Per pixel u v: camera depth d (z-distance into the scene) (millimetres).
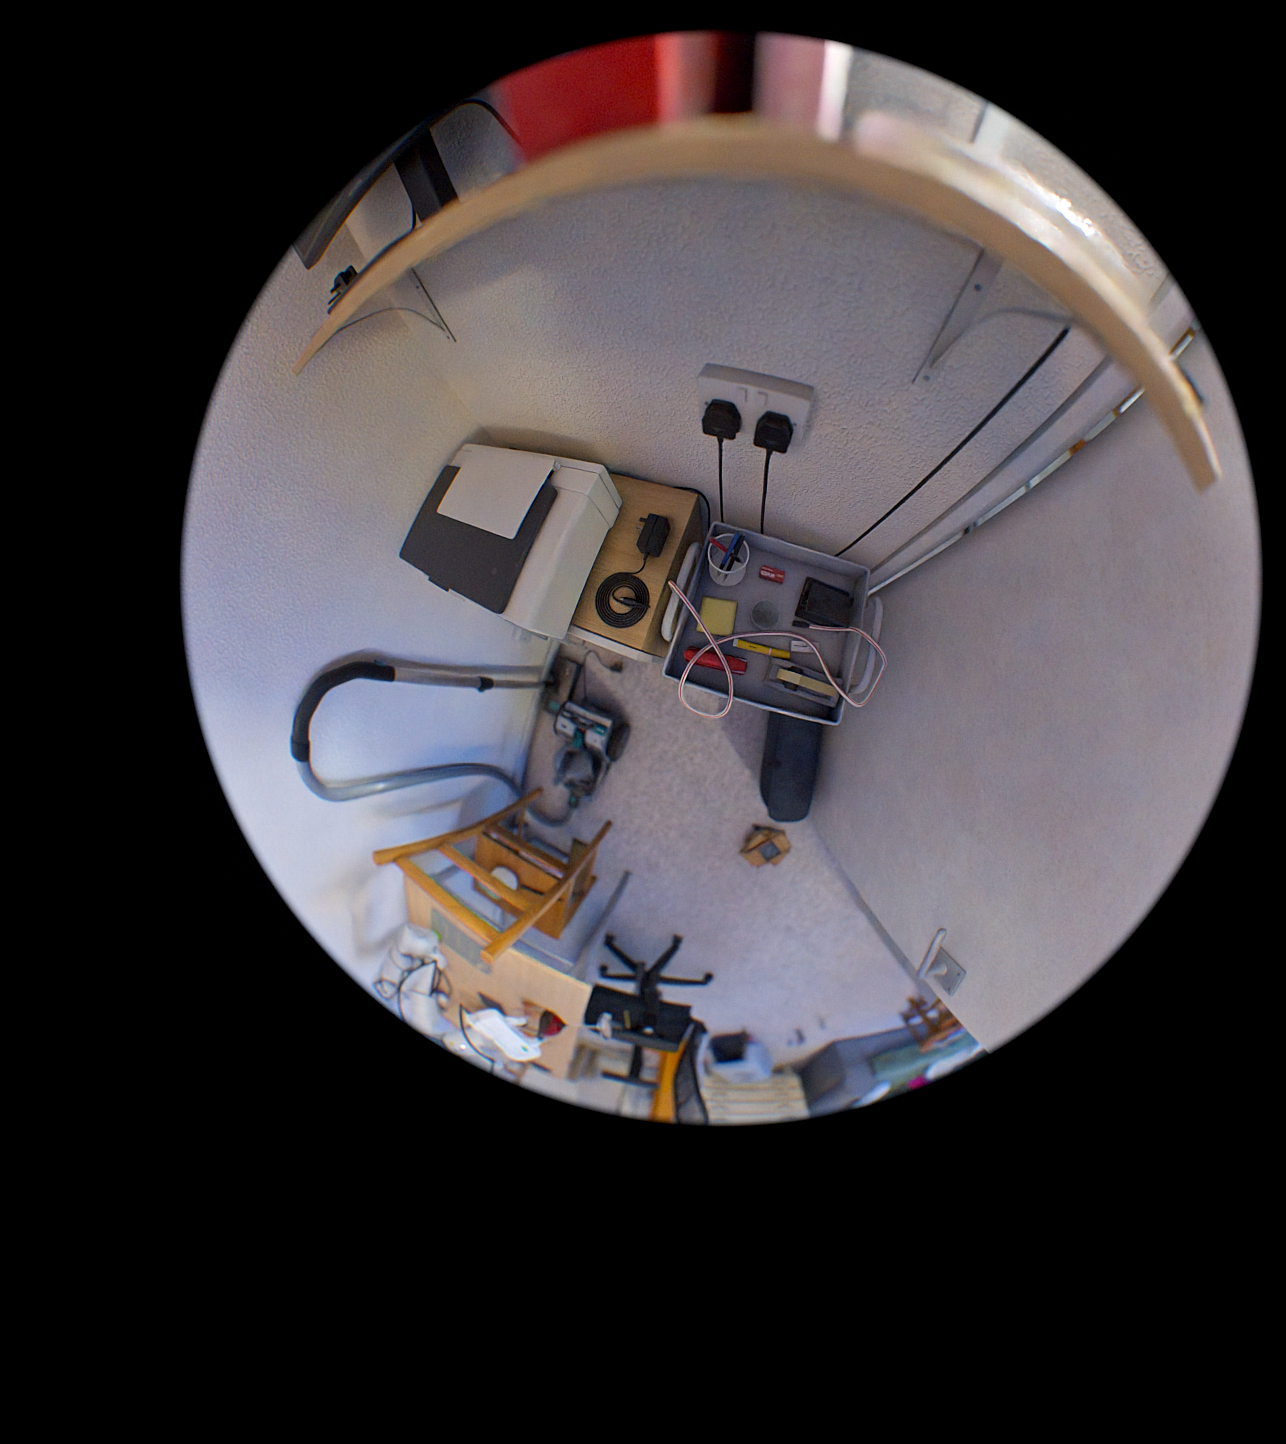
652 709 1232
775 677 590
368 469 326
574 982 295
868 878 476
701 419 404
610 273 233
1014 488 311
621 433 531
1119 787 88
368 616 388
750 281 224
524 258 203
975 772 325
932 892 282
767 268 206
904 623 654
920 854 363
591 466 489
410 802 465
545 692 1241
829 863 1002
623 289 254
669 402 429
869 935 820
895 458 390
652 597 560
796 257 187
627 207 155
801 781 881
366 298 54
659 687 1261
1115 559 158
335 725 276
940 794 385
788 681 562
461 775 676
